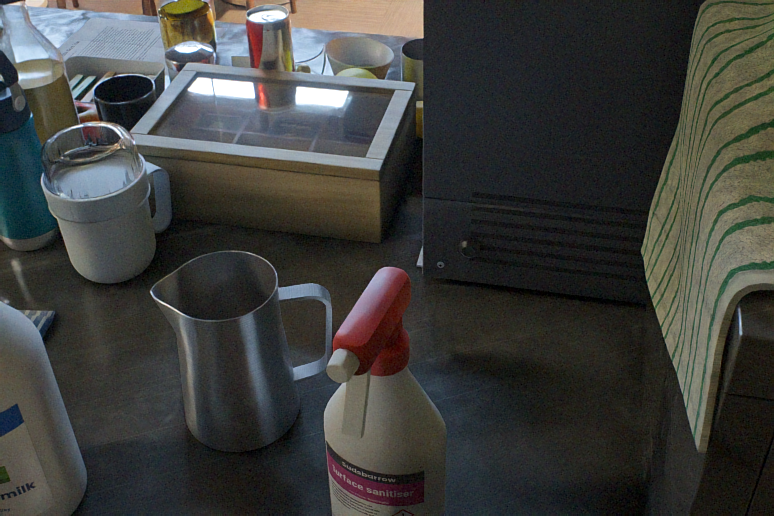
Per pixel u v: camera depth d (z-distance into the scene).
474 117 0.876
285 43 1.201
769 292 0.472
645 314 0.955
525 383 0.900
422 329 0.961
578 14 0.794
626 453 0.832
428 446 0.668
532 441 0.844
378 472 0.676
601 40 0.803
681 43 0.790
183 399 0.850
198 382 0.800
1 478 0.717
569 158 0.880
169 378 0.914
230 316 0.869
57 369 0.926
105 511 0.794
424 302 0.994
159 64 1.339
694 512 0.533
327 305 0.804
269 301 0.771
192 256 1.062
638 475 0.813
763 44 0.629
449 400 0.885
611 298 0.970
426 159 0.916
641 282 0.949
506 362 0.922
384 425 0.659
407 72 1.263
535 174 0.899
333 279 1.026
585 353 0.930
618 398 0.883
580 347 0.937
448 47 0.838
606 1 0.782
